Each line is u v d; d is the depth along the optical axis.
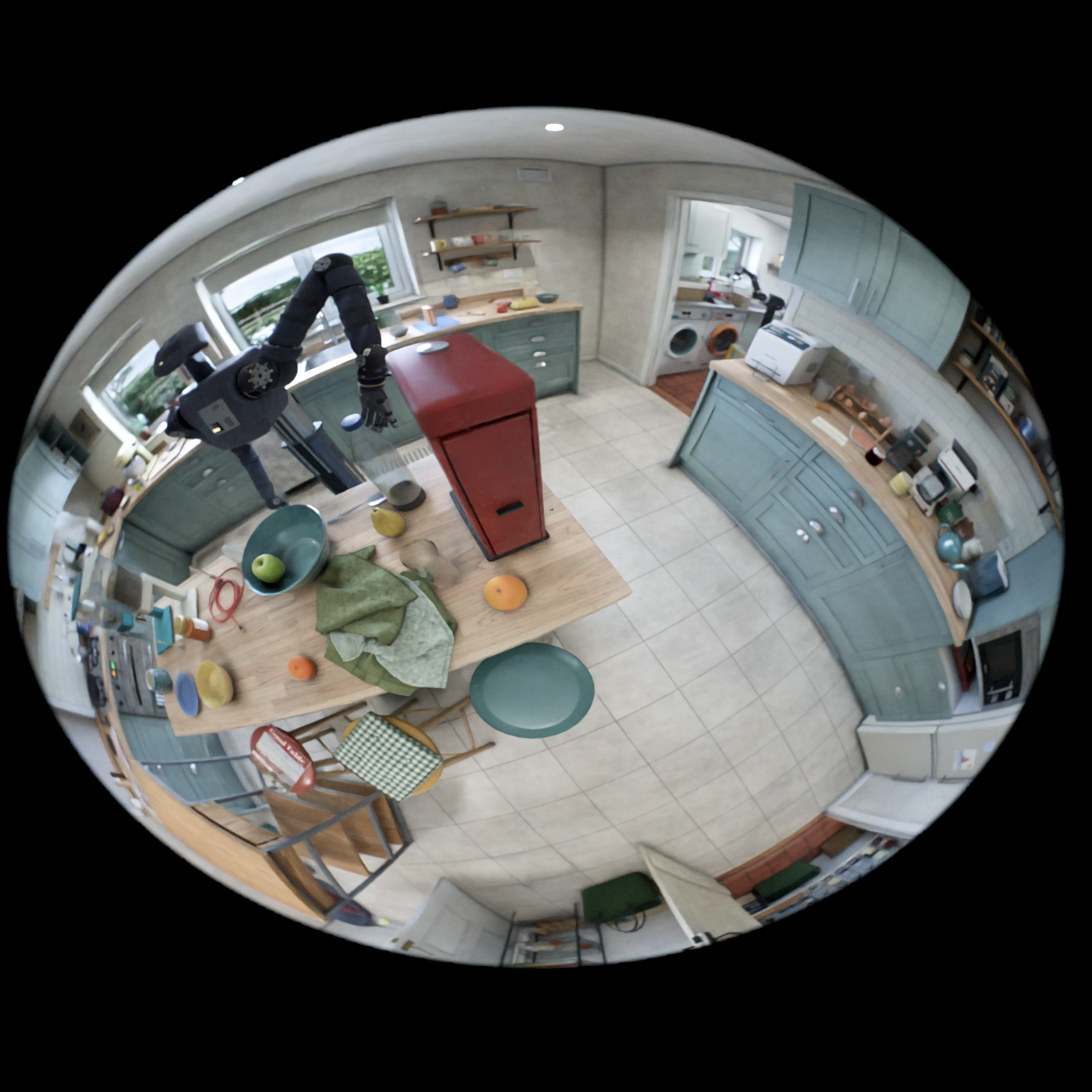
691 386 2.388
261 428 0.607
